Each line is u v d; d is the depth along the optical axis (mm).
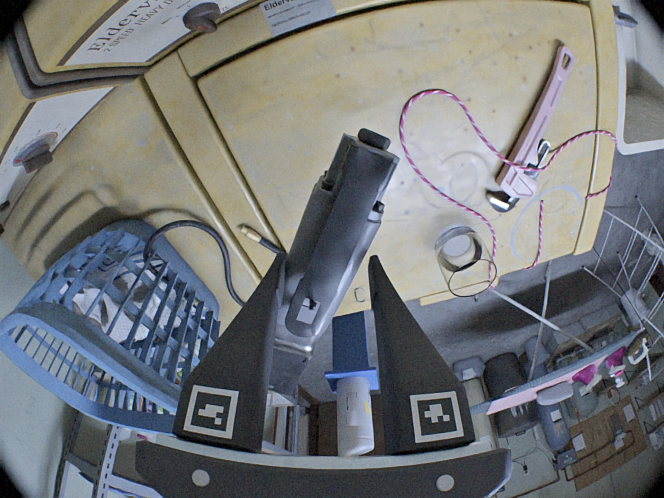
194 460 67
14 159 191
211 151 345
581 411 1871
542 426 2208
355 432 613
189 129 322
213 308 510
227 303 548
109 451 563
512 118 309
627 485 1111
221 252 460
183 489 59
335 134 336
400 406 92
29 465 372
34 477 361
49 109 174
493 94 291
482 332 2313
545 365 2467
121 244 434
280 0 226
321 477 67
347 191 132
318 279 149
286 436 2267
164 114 305
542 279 1884
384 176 129
